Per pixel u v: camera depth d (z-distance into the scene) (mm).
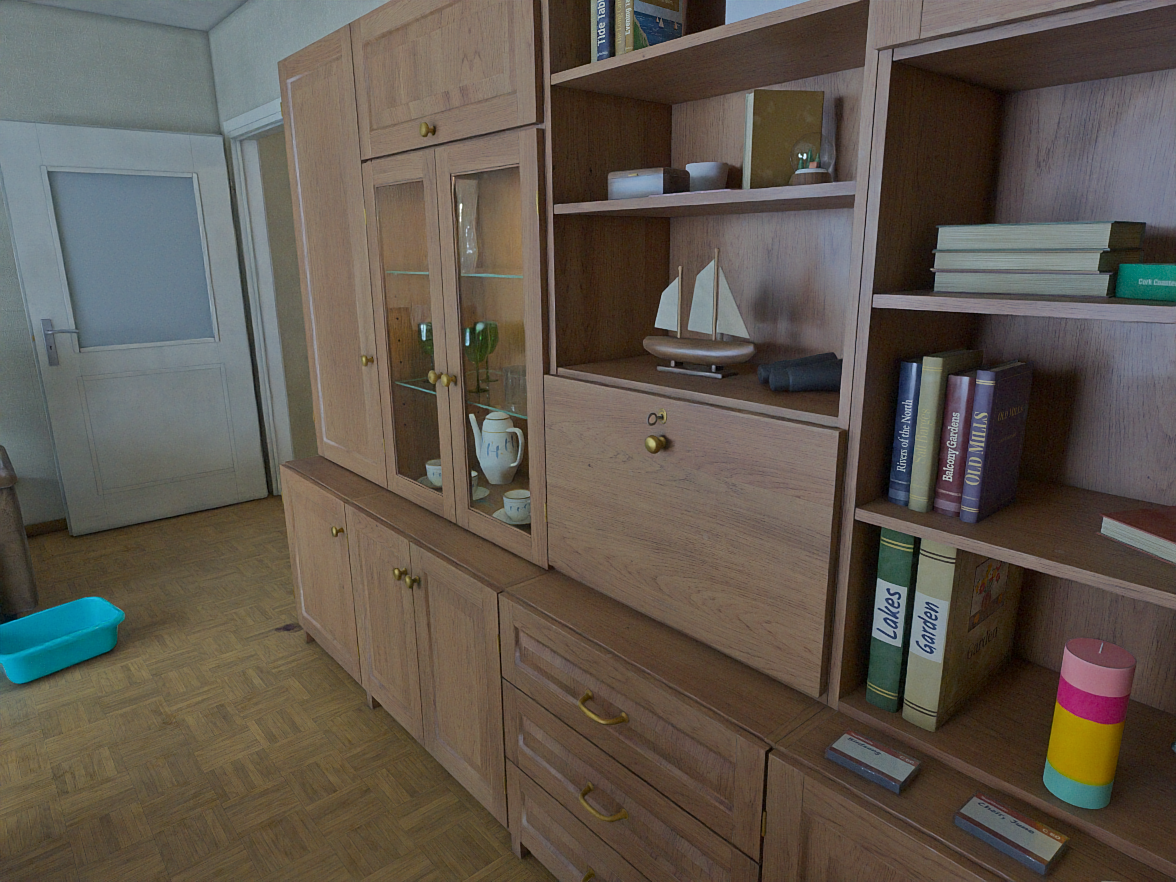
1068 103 1097
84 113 3669
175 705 2390
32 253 3484
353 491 2271
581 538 1570
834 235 1414
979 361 1097
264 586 3232
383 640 2140
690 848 1269
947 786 1010
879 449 1110
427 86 1724
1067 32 825
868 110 975
